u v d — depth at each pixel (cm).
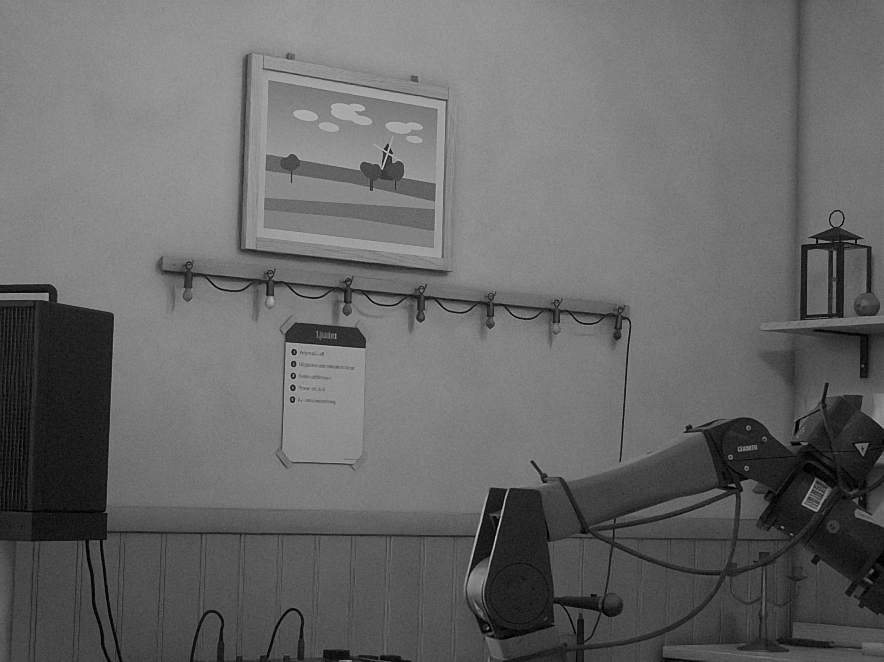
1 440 368.4
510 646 185.2
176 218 431.4
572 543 493.6
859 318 498.6
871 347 524.0
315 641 447.6
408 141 467.6
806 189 545.0
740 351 531.8
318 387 450.9
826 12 543.8
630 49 512.9
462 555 473.2
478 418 478.1
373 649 456.8
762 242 538.5
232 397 437.7
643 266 512.2
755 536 530.8
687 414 519.2
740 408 530.8
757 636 530.5
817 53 545.3
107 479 385.0
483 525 191.9
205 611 431.1
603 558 499.5
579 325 498.4
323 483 450.9
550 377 492.1
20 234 409.4
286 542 444.1
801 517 192.7
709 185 527.6
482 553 191.7
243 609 436.8
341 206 455.5
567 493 187.4
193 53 435.7
